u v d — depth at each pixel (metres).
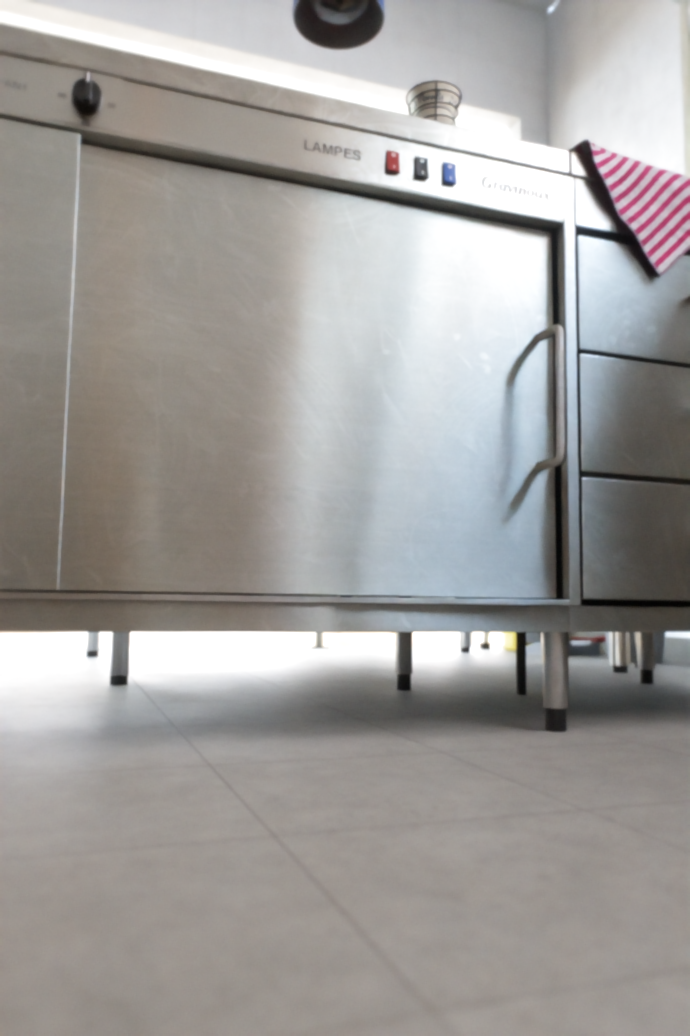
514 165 1.241
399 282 1.186
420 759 0.998
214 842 0.647
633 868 0.596
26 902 0.514
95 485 1.018
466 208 1.221
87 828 0.681
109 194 1.057
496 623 1.178
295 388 1.118
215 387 1.080
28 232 0.997
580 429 1.239
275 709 1.436
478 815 0.739
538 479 1.234
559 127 3.752
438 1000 0.395
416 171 1.175
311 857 0.612
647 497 1.268
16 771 0.899
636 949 0.456
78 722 1.257
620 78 3.343
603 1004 0.393
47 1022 0.370
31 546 0.965
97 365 1.032
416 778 0.890
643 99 3.200
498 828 0.697
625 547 1.245
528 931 0.479
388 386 1.165
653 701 1.628
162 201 1.079
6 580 0.953
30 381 0.982
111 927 0.477
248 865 0.592
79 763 0.947
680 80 3.007
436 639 4.200
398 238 1.192
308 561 1.101
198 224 1.093
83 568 1.004
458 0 3.746
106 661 2.467
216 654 2.843
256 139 1.104
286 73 3.500
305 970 0.425
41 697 1.564
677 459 1.294
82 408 1.021
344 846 0.640
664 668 2.478
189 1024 0.370
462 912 0.507
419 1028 0.369
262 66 3.456
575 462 1.229
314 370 1.129
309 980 0.414
